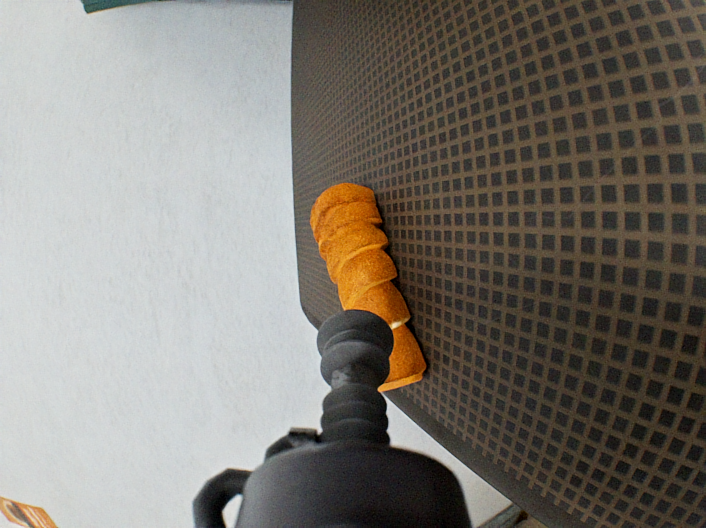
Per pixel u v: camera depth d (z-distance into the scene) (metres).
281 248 0.396
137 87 0.292
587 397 0.061
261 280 0.389
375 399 0.068
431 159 0.117
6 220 0.224
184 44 0.308
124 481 0.311
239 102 0.353
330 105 0.212
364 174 0.172
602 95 0.050
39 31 0.189
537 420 0.077
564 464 0.064
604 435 0.054
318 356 0.431
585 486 0.056
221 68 0.336
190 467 0.360
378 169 0.157
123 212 0.308
